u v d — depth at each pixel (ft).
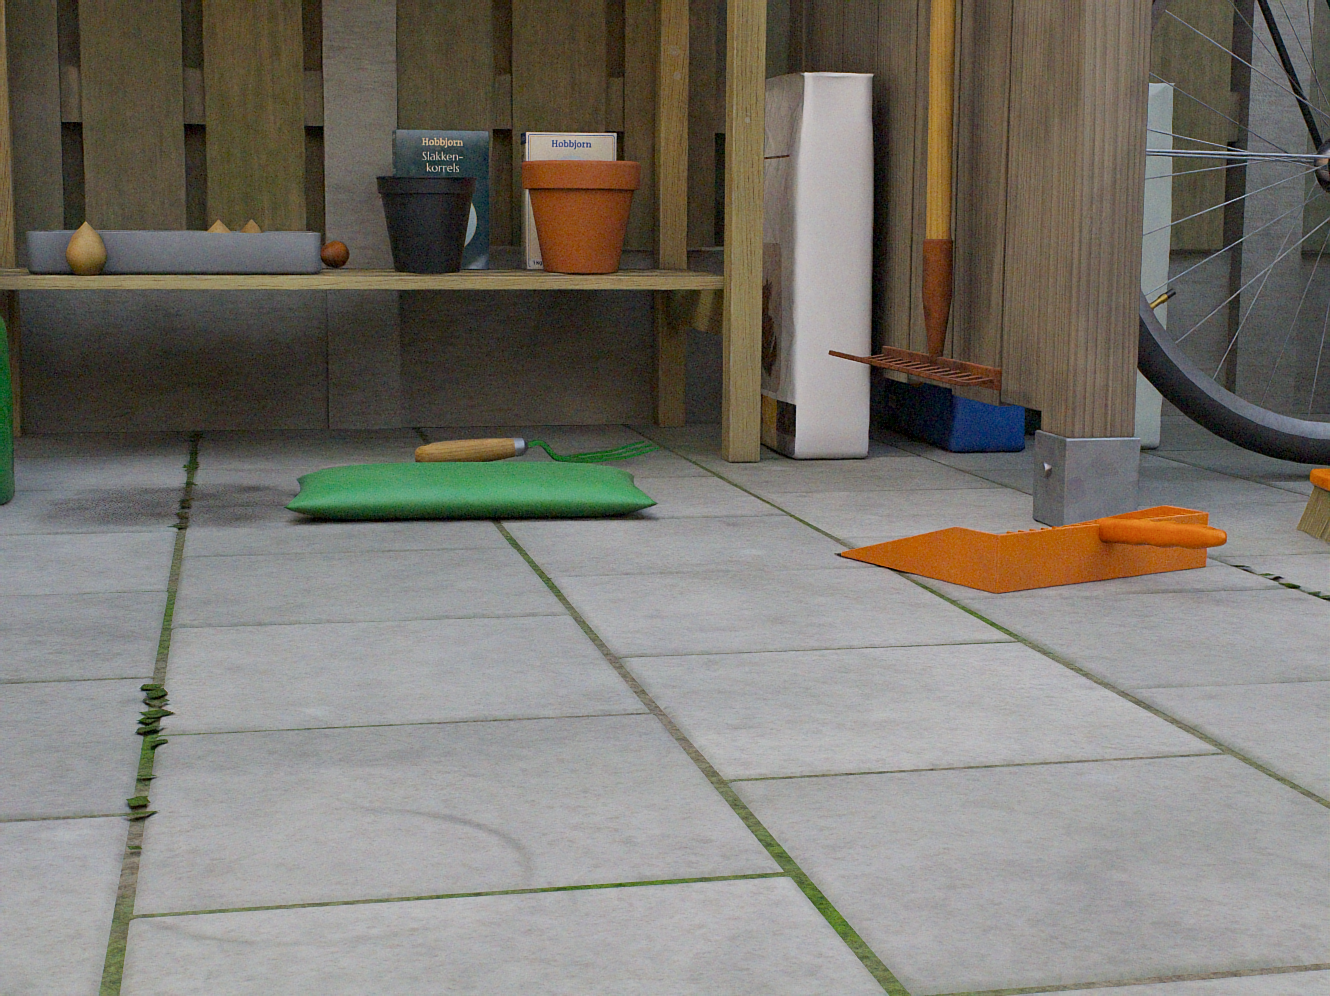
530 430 9.058
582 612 4.918
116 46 8.670
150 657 4.385
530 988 2.521
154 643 4.528
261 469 7.597
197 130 8.977
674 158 9.026
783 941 2.693
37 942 2.669
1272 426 7.430
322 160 9.110
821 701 4.026
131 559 5.617
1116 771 3.528
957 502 6.854
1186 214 9.863
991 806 3.312
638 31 9.150
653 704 4.018
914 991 2.528
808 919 2.779
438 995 2.496
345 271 8.251
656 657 4.412
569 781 3.445
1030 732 3.798
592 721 3.856
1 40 8.339
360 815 3.240
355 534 6.084
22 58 8.594
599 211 8.172
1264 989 2.536
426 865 2.996
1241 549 5.928
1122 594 5.232
